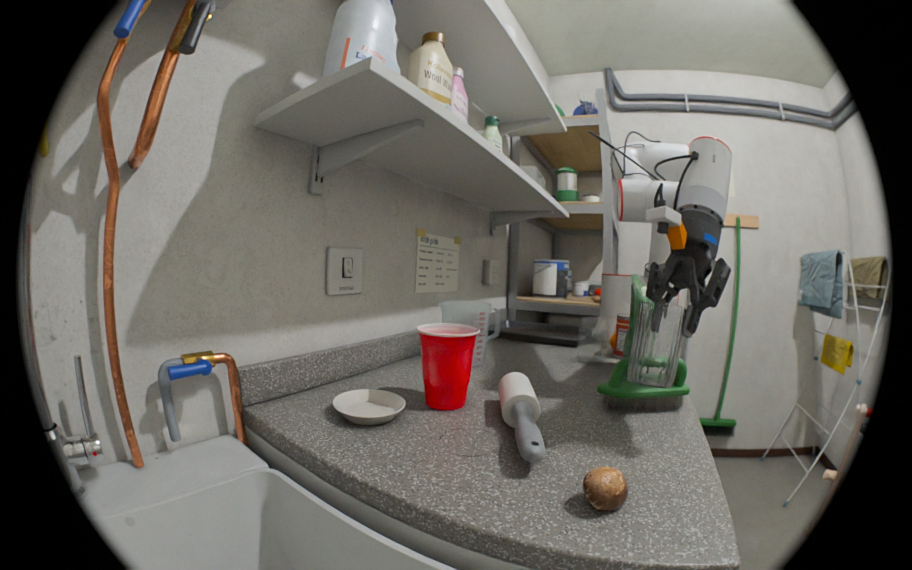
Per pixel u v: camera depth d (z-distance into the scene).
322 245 0.567
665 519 0.209
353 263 0.622
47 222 0.168
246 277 0.439
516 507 0.260
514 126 1.143
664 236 0.864
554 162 1.818
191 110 0.324
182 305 0.349
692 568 0.143
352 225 0.629
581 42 1.562
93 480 0.173
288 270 0.507
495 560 0.222
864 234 0.870
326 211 0.569
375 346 0.676
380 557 0.248
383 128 0.455
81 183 0.206
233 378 0.385
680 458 0.306
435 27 0.620
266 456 0.388
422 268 0.841
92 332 0.231
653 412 0.449
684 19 1.105
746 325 1.471
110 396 0.244
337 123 0.431
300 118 0.402
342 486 0.308
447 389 0.482
